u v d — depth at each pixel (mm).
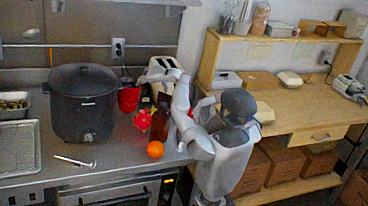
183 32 1867
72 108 1260
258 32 1916
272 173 2199
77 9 1560
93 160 1247
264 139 2363
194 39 1923
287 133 1786
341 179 2499
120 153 1371
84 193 1413
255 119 1482
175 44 1883
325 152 2433
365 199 2457
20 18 1484
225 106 1146
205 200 1385
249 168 2010
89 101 1261
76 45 1637
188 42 1918
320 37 2134
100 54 1735
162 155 1408
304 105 2037
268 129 1732
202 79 2006
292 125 1811
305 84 2309
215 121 2388
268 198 2202
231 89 1162
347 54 2397
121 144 1420
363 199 2473
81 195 1413
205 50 1944
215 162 1183
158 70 1370
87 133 1337
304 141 1910
